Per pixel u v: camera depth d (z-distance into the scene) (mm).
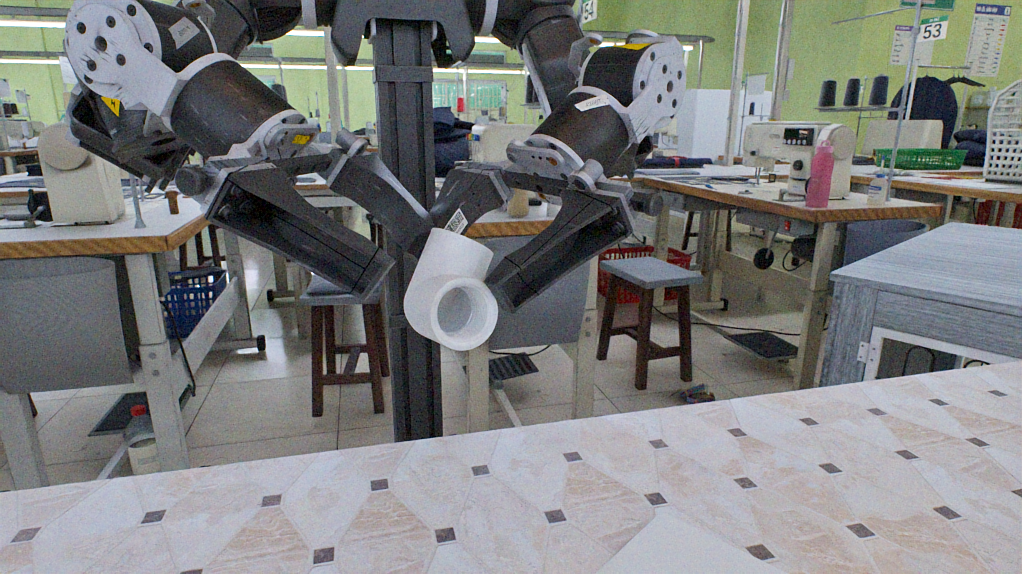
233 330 2950
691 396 2194
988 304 1006
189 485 506
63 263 1389
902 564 418
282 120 326
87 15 306
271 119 312
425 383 744
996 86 7123
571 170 376
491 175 400
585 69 416
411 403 746
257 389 2302
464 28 621
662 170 3328
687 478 520
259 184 273
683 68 404
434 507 479
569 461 545
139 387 2313
